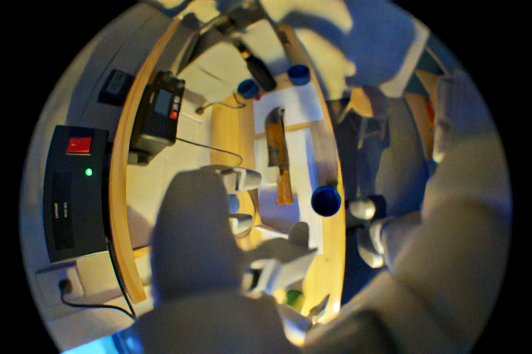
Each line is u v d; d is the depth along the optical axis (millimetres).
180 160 413
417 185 786
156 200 338
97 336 93
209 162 543
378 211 447
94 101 104
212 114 527
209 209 53
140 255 251
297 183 402
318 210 365
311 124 364
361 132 785
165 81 152
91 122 121
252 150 457
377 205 452
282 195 410
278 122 381
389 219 396
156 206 338
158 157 336
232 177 117
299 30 349
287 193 389
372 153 957
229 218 59
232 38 194
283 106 392
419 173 761
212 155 538
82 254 70
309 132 368
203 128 499
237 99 465
